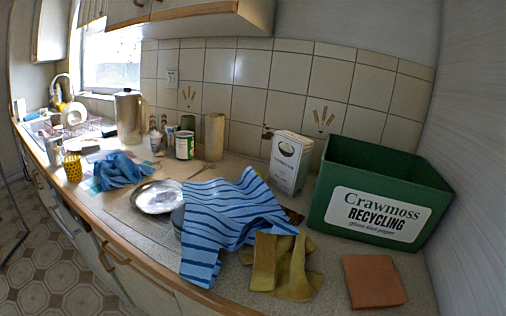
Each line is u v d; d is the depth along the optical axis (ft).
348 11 1.862
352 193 1.383
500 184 0.658
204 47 2.593
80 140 2.568
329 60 2.119
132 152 2.554
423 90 1.816
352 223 1.456
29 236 3.029
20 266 2.154
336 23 1.962
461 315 0.556
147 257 1.128
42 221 3.703
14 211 3.413
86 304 2.359
